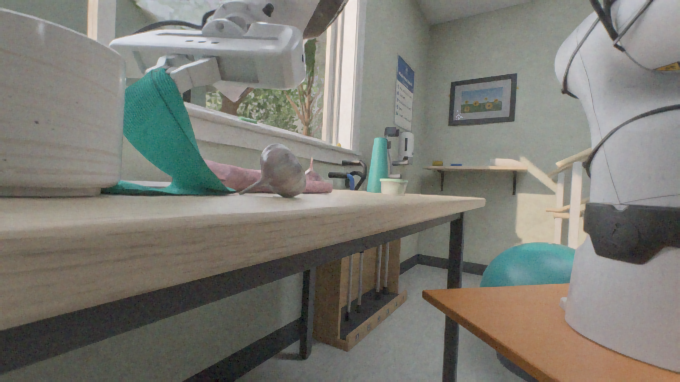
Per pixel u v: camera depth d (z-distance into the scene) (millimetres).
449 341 979
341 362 1288
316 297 1467
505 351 288
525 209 2606
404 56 2493
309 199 292
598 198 326
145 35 328
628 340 283
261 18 351
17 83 149
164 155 261
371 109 2024
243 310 1168
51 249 82
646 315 278
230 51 279
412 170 2819
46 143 156
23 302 79
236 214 138
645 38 294
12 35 147
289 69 280
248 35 321
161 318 172
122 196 202
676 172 272
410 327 1647
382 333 1563
